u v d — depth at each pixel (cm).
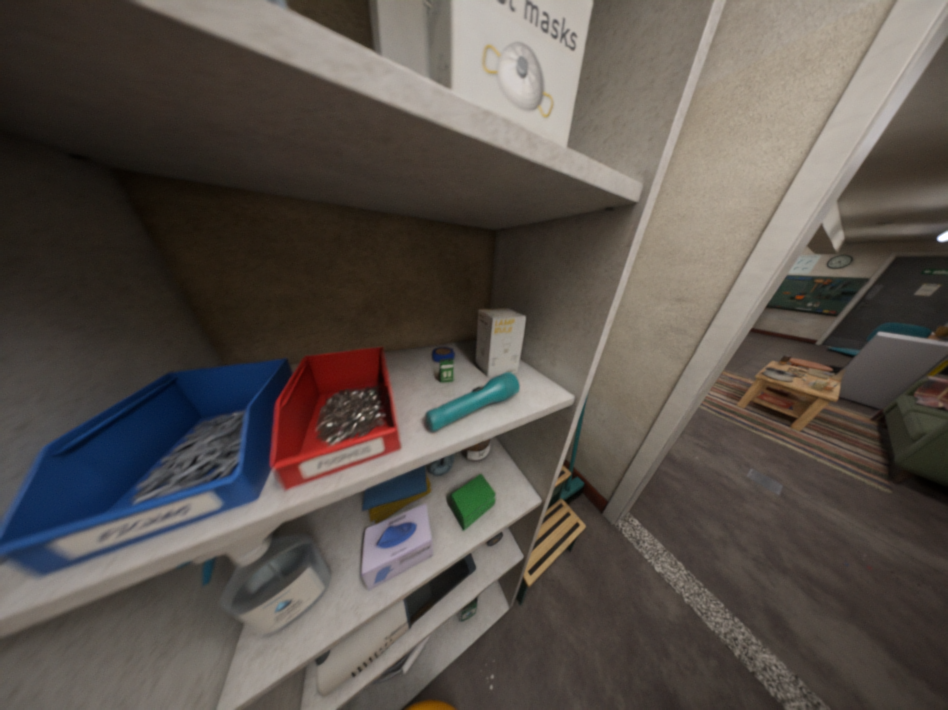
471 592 57.1
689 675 72.5
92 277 21.4
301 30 9.2
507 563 63.1
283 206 32.5
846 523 122.6
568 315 35.9
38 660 14.9
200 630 25.8
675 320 77.4
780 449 174.1
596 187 20.8
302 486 20.0
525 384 40.0
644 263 83.3
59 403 17.8
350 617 33.0
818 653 78.6
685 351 76.2
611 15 24.1
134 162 22.4
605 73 25.5
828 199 50.0
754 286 59.5
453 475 56.0
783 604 90.0
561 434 41.9
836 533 117.3
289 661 29.2
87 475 16.3
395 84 11.2
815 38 47.5
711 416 210.1
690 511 123.5
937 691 72.6
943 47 82.1
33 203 18.3
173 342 28.6
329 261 38.0
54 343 18.1
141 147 18.7
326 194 29.7
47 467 14.6
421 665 70.2
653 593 90.7
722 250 64.6
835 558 106.5
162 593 22.6
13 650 14.1
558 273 36.4
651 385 87.8
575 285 33.8
